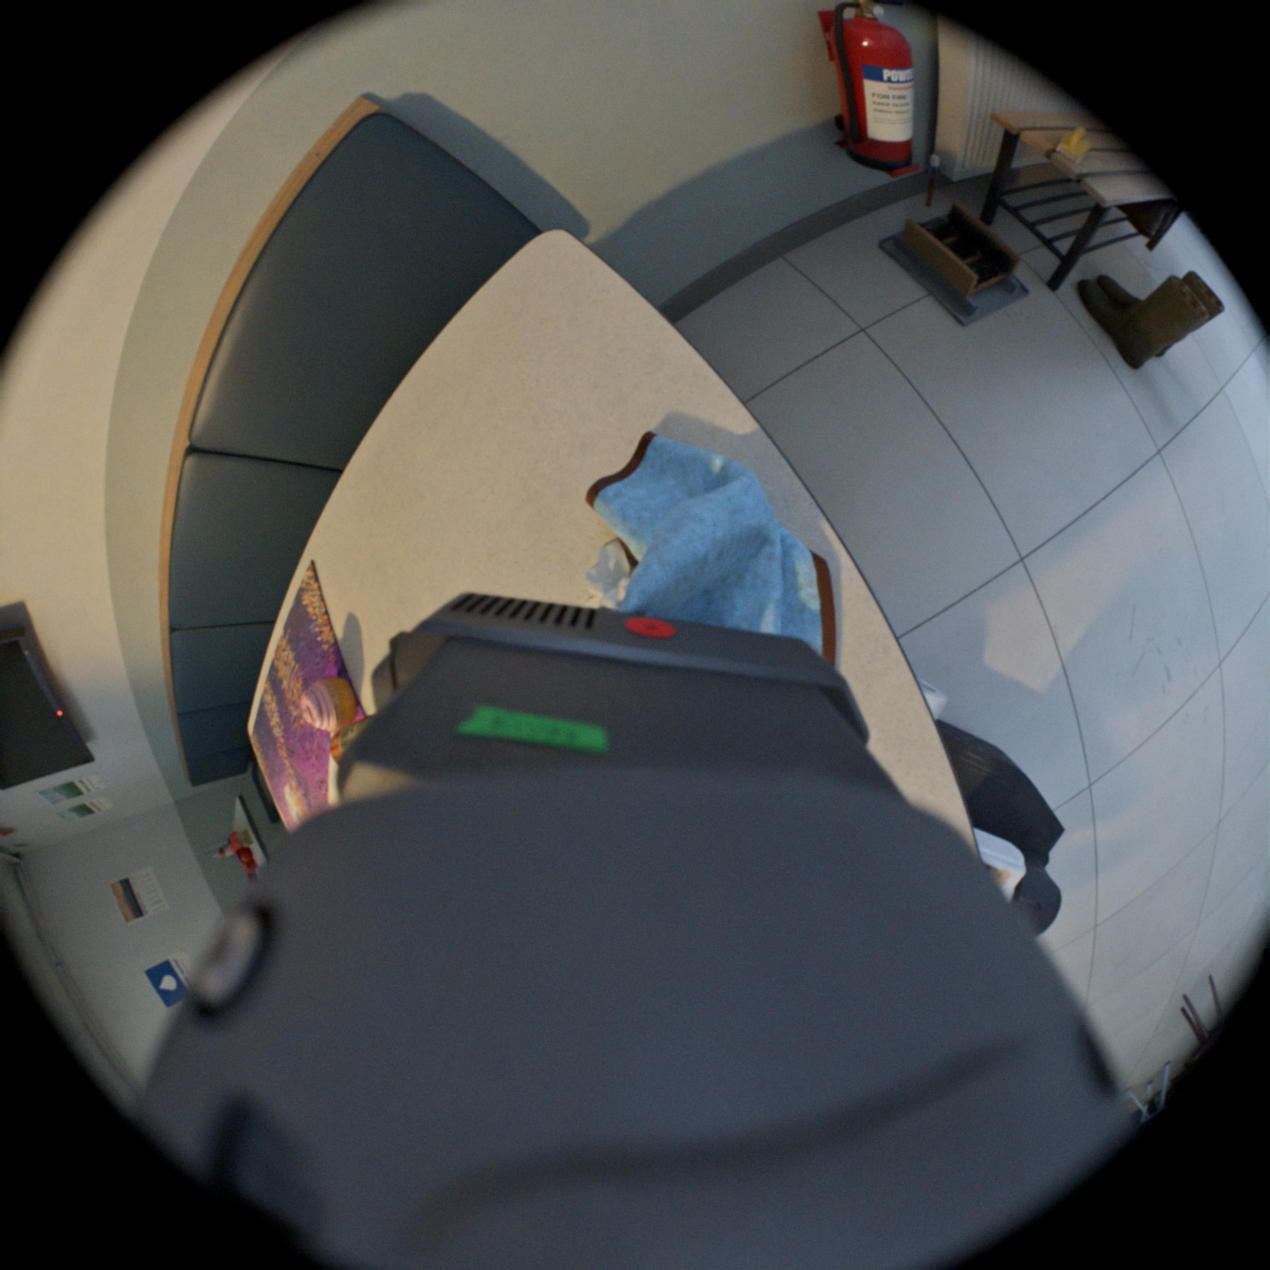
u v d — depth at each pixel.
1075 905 0.601
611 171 0.396
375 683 0.078
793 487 0.199
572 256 0.222
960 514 0.705
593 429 0.239
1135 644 0.517
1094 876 0.576
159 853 1.167
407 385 0.306
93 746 0.570
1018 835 0.579
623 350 0.222
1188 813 0.384
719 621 0.214
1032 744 0.683
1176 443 0.332
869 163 0.344
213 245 0.149
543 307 0.239
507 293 0.249
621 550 0.216
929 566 0.755
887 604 0.808
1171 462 0.361
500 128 0.244
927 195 0.462
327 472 0.673
